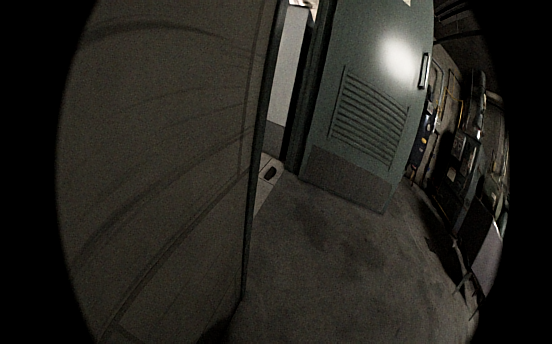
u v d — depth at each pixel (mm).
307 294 544
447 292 452
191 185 121
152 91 59
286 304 496
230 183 197
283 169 1267
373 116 886
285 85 1134
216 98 122
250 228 326
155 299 83
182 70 76
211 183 153
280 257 657
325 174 1133
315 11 3759
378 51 722
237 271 335
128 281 53
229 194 202
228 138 163
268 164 1262
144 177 68
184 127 96
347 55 802
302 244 744
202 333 196
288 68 1080
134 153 57
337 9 696
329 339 403
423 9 402
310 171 1155
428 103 1454
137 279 63
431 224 1272
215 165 152
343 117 951
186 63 77
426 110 1538
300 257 681
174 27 55
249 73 160
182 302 130
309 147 1094
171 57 63
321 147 1071
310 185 1193
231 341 341
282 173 1215
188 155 109
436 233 1129
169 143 85
